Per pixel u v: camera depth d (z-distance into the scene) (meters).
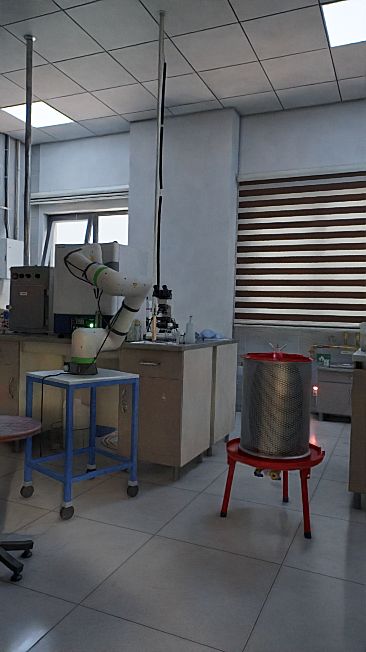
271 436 2.332
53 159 6.516
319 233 5.093
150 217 5.663
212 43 4.033
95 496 2.720
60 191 6.386
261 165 5.392
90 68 4.509
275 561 2.065
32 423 1.975
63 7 3.623
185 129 5.466
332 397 4.786
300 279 5.178
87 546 2.146
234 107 5.247
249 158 5.445
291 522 2.458
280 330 5.343
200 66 4.410
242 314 5.438
